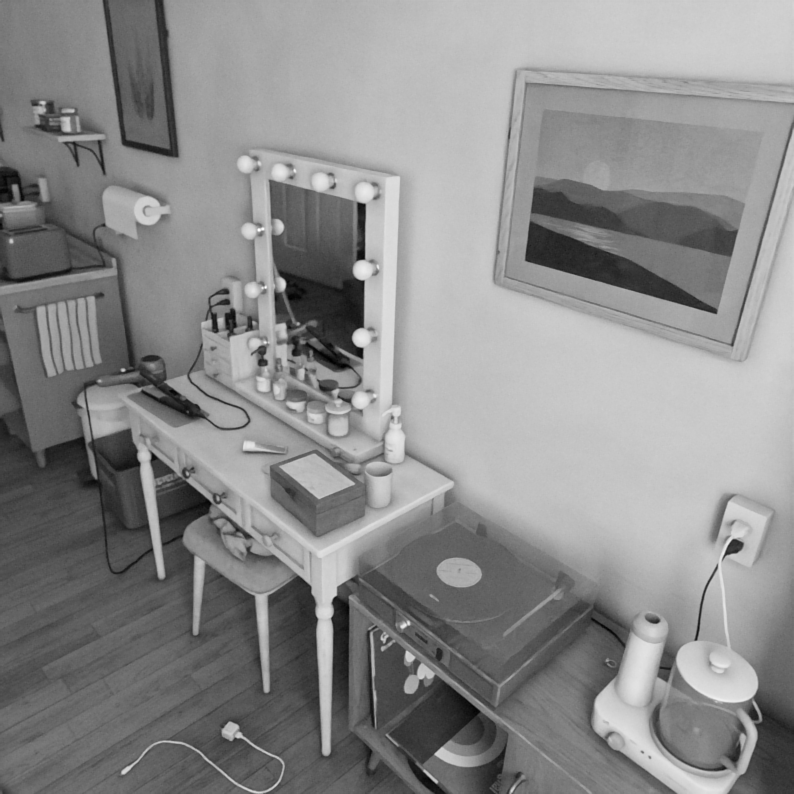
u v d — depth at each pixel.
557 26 1.321
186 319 2.807
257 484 1.805
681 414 1.361
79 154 3.116
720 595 1.411
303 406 2.089
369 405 1.937
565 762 1.268
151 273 2.922
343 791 1.855
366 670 1.766
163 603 2.453
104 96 2.776
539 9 1.337
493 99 1.469
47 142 3.352
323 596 1.667
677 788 1.206
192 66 2.257
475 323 1.684
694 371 1.317
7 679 2.138
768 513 1.269
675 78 1.193
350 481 1.669
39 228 2.911
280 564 1.998
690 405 1.342
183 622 2.376
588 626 1.575
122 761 1.909
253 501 1.742
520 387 1.639
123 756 1.922
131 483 2.718
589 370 1.486
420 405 1.916
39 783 1.844
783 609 1.322
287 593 2.521
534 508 1.715
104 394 2.965
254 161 1.981
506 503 1.781
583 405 1.523
